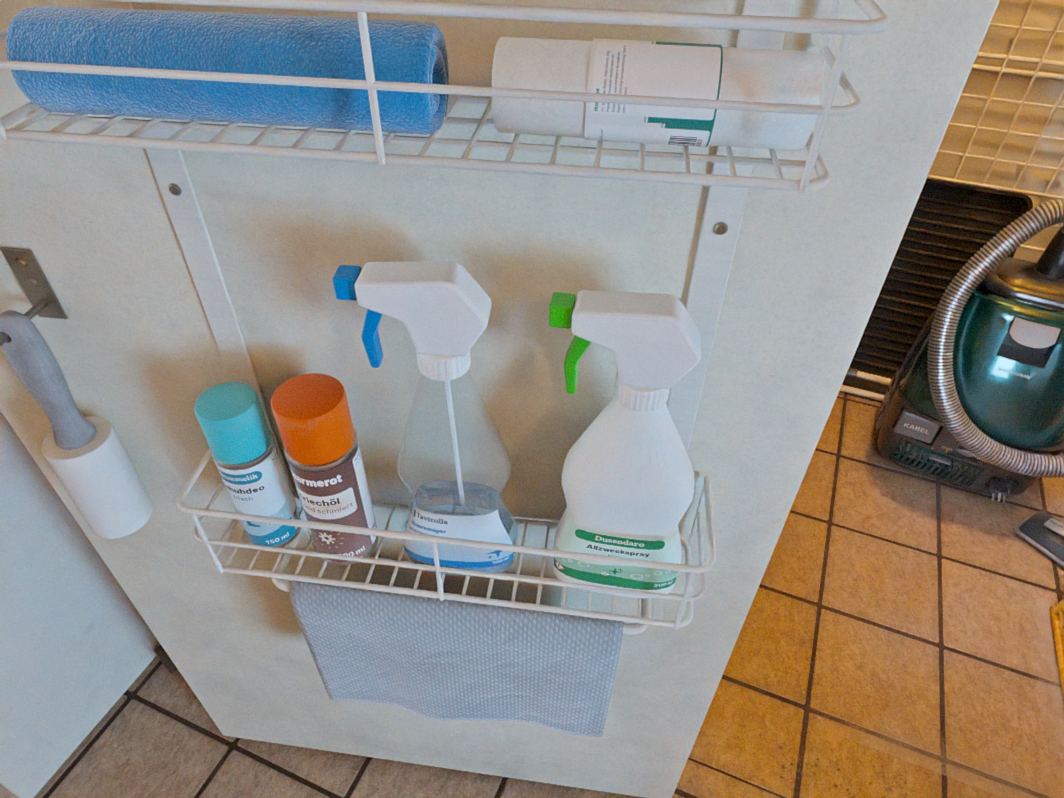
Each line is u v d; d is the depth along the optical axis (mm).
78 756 1076
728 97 297
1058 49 1367
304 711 984
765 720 1124
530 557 664
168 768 1063
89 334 544
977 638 1234
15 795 1034
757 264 428
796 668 1190
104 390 586
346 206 439
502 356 503
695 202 407
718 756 1083
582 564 538
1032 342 1217
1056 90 1408
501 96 290
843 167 382
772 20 258
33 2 381
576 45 305
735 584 649
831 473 1519
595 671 642
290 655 872
